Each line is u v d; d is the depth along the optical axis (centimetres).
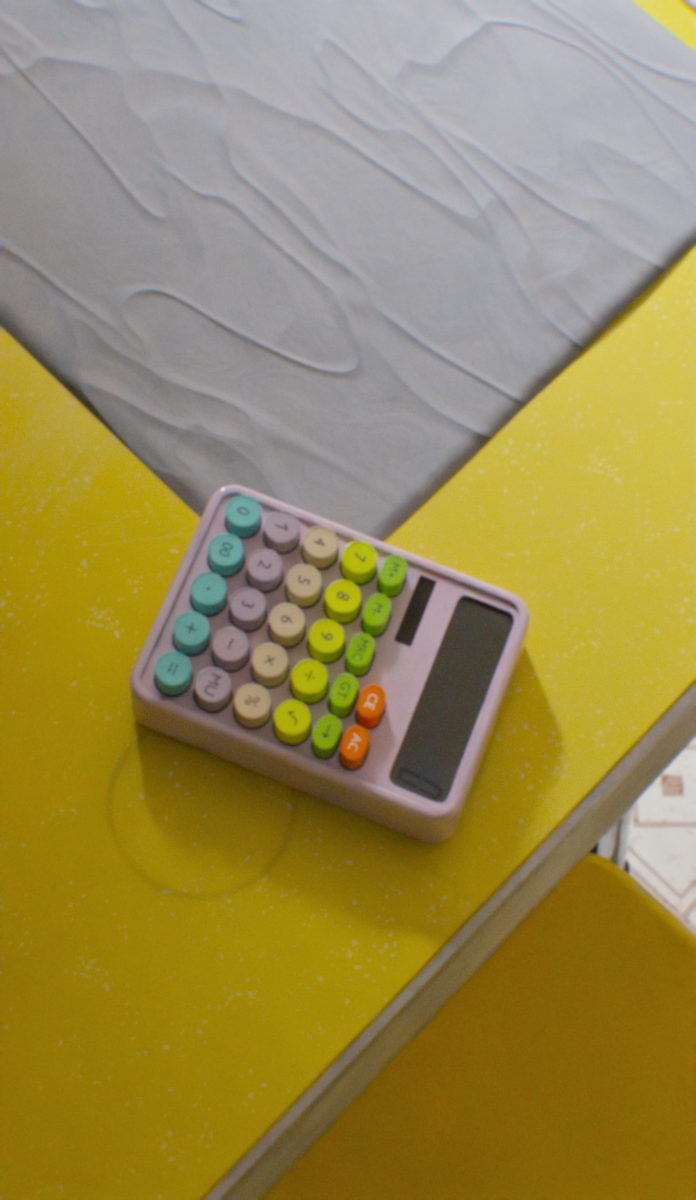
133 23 139.4
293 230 133.3
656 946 148.7
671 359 130.6
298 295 131.4
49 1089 111.4
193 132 136.0
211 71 138.0
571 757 119.9
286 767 116.7
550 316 131.4
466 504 126.1
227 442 127.1
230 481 126.1
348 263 132.5
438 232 133.6
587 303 131.8
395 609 120.1
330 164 135.4
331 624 118.6
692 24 141.2
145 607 122.7
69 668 121.0
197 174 134.7
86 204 133.6
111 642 121.7
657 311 132.0
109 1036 112.6
